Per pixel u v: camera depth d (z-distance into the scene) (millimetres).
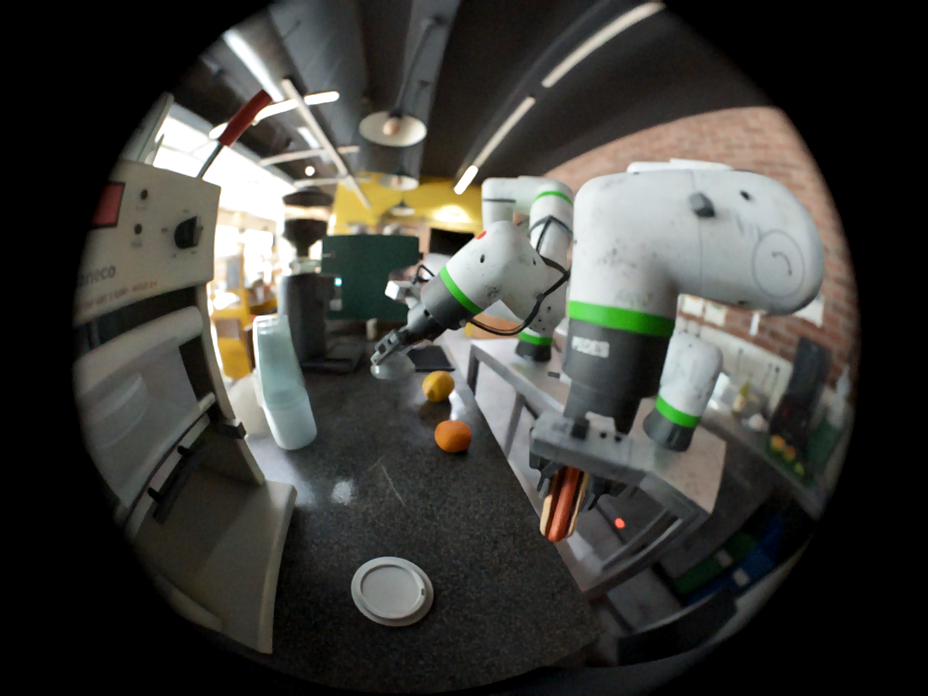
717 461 264
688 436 322
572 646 68
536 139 1784
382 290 991
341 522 217
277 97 496
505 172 2854
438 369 727
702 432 380
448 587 160
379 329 1111
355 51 471
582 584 518
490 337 3379
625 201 112
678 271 104
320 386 534
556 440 139
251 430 312
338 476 292
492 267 309
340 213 3143
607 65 450
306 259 527
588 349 158
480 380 2747
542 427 150
